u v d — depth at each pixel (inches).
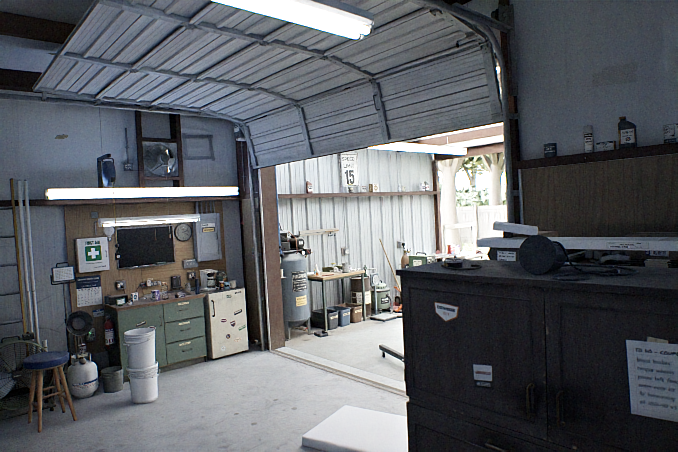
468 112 155.78
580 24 137.87
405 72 167.50
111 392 205.18
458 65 153.42
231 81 190.42
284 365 232.76
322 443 146.13
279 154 237.25
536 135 150.46
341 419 161.07
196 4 121.16
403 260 366.13
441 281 66.53
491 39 139.48
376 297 324.45
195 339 239.67
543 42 146.45
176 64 167.29
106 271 231.11
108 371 211.80
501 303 59.78
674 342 45.77
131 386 191.86
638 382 48.36
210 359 248.68
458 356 65.12
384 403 180.39
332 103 200.13
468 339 63.75
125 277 237.10
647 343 47.56
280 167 303.88
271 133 236.94
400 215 380.56
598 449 51.74
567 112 142.67
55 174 218.20
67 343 211.74
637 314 48.16
